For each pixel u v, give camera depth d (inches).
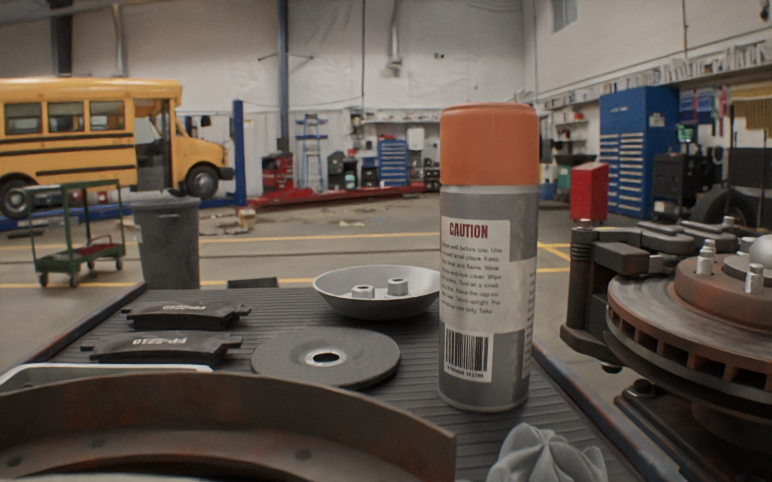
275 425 9.10
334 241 226.57
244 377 9.01
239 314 18.92
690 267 16.00
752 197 216.90
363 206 391.54
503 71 539.86
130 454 7.90
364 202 423.62
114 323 18.95
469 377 12.01
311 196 384.50
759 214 199.14
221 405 9.18
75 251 164.73
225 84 516.82
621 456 9.65
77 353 15.60
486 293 11.48
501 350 11.72
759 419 9.91
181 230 119.71
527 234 11.44
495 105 10.77
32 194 308.56
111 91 337.92
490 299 11.49
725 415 14.46
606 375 79.92
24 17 441.37
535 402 12.45
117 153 348.60
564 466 7.81
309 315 20.39
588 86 394.85
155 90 362.00
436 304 21.66
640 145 278.51
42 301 127.73
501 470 7.80
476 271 11.47
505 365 11.81
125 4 454.44
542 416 11.70
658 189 266.04
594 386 76.23
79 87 320.76
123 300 21.37
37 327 105.19
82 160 330.56
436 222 286.70
